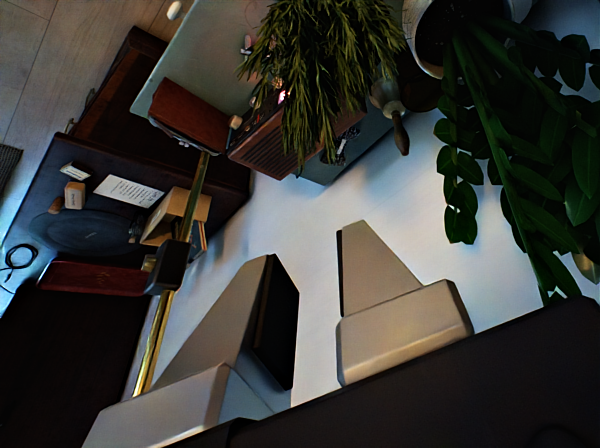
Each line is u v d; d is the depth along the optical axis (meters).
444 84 0.429
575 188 0.341
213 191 1.083
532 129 0.378
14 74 1.256
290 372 0.079
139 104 0.560
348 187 0.776
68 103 1.381
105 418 0.056
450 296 0.059
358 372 0.053
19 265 1.145
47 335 1.199
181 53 0.513
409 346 0.054
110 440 0.052
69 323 1.256
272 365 0.073
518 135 0.404
